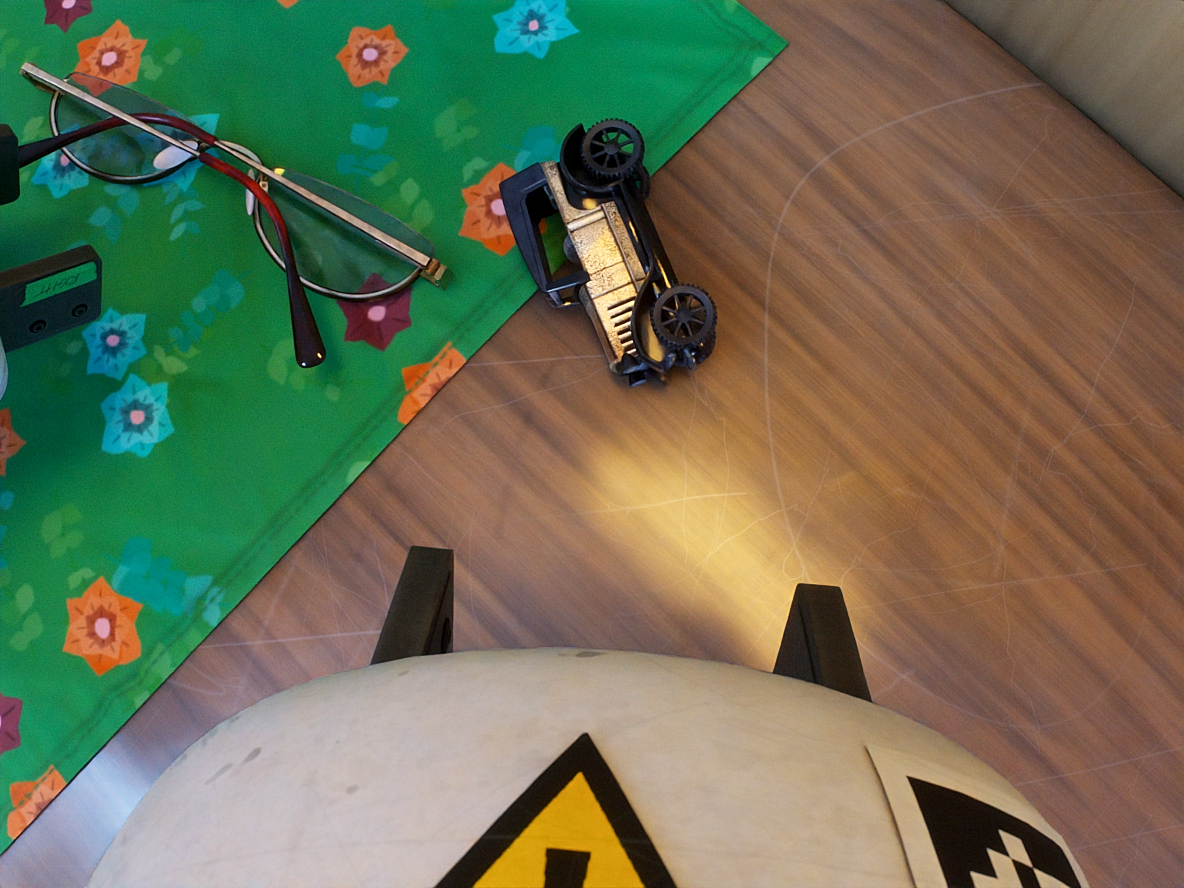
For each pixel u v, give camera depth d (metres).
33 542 0.209
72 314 0.182
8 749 0.202
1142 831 0.181
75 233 0.222
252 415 0.210
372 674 0.059
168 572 0.205
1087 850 0.182
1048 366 0.199
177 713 0.201
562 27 0.220
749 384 0.203
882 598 0.194
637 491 0.201
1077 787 0.184
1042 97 0.209
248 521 0.206
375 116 0.220
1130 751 0.184
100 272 0.179
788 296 0.206
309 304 0.195
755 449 0.201
